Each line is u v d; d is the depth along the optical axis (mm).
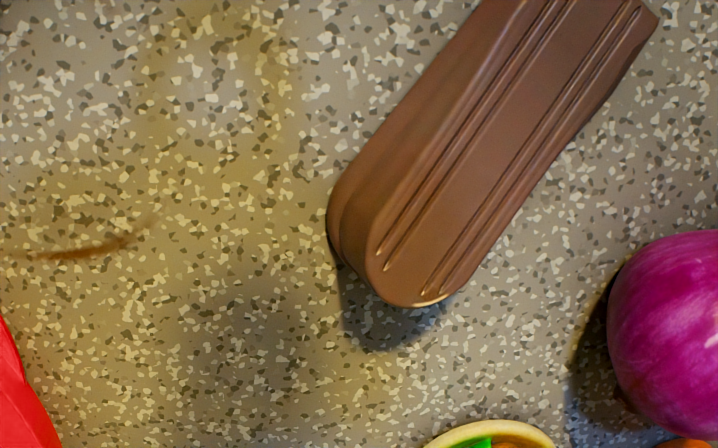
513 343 270
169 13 193
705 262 212
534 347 271
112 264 247
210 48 200
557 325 265
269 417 292
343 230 228
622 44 191
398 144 209
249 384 282
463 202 210
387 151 213
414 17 194
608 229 238
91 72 204
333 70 205
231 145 220
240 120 215
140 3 191
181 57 202
